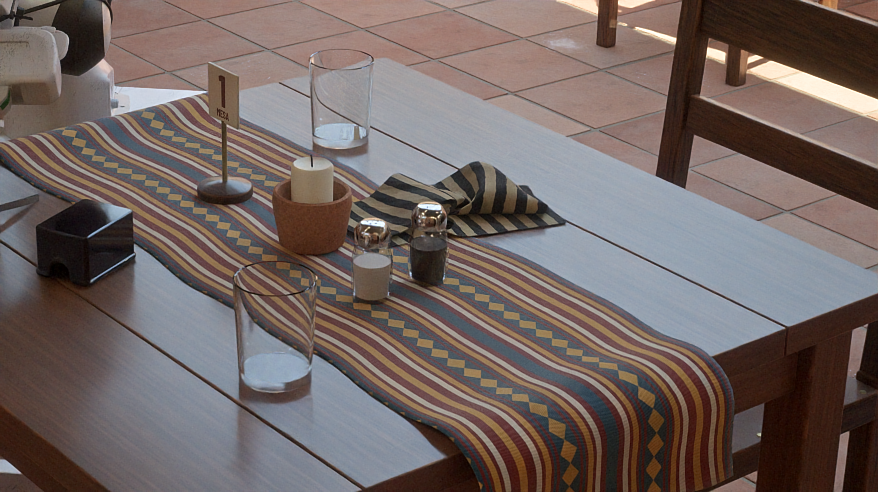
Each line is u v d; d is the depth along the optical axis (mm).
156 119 2489
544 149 2452
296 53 5040
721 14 2692
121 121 2475
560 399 1876
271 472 1763
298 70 4929
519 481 1821
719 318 2055
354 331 2005
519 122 2530
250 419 1845
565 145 2466
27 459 1956
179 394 1883
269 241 2191
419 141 2464
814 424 2177
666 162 2794
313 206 2131
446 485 1805
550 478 1847
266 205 2277
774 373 2136
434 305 2062
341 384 1909
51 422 1830
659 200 2322
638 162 4460
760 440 2228
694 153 4517
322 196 2150
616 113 4725
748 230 2253
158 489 1733
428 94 2611
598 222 2262
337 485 1747
